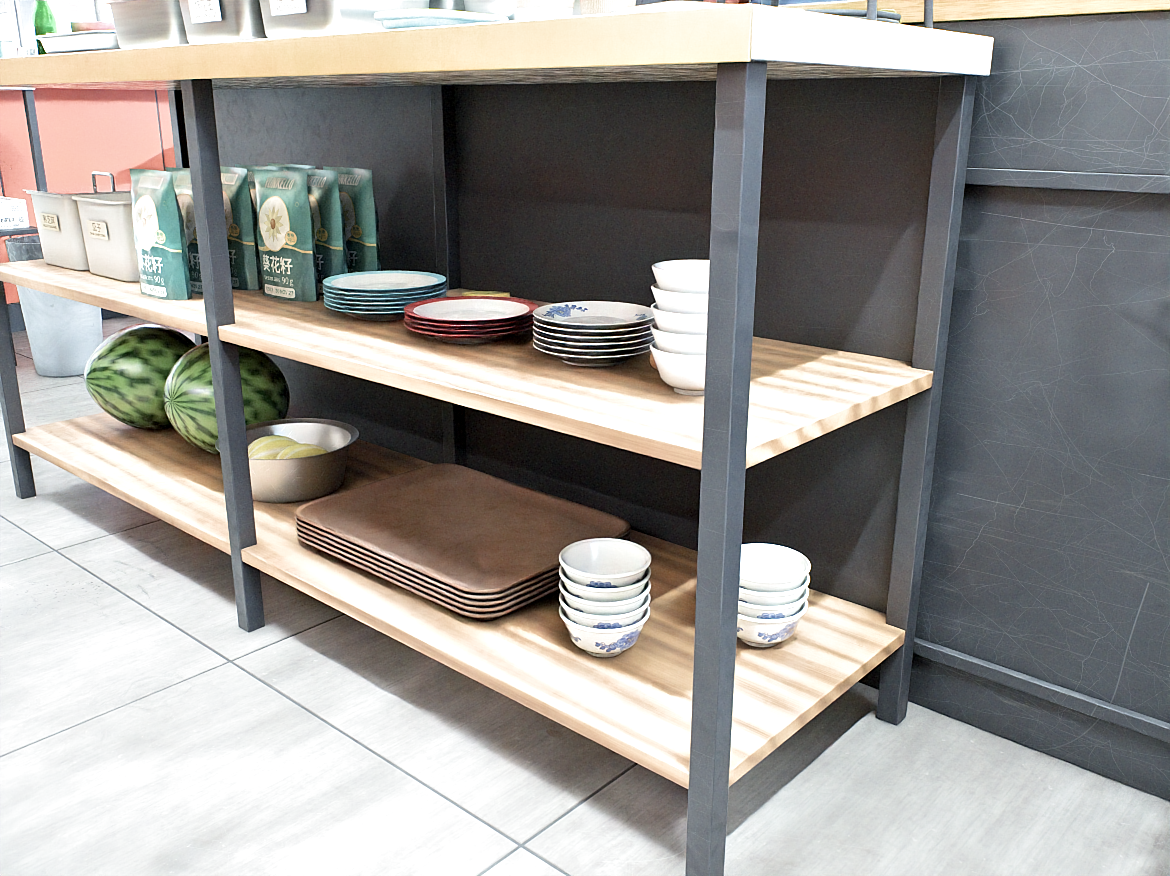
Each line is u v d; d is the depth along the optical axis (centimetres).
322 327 145.8
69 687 145.2
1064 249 116.4
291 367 219.9
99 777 125.7
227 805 120.7
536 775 126.4
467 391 113.5
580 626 122.3
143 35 141.6
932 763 129.1
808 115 128.9
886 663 135.7
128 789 123.5
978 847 114.4
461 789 123.8
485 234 171.8
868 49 93.6
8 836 115.4
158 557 187.4
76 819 118.2
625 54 87.1
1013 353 122.7
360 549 145.3
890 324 127.8
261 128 207.7
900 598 132.2
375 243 172.2
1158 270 110.6
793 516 143.6
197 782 124.8
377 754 130.6
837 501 138.4
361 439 208.6
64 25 1140.4
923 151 120.3
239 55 124.4
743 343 89.7
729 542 94.7
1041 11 111.5
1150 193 109.5
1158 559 117.1
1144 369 113.7
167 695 143.3
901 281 125.6
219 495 178.1
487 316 140.3
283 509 172.0
